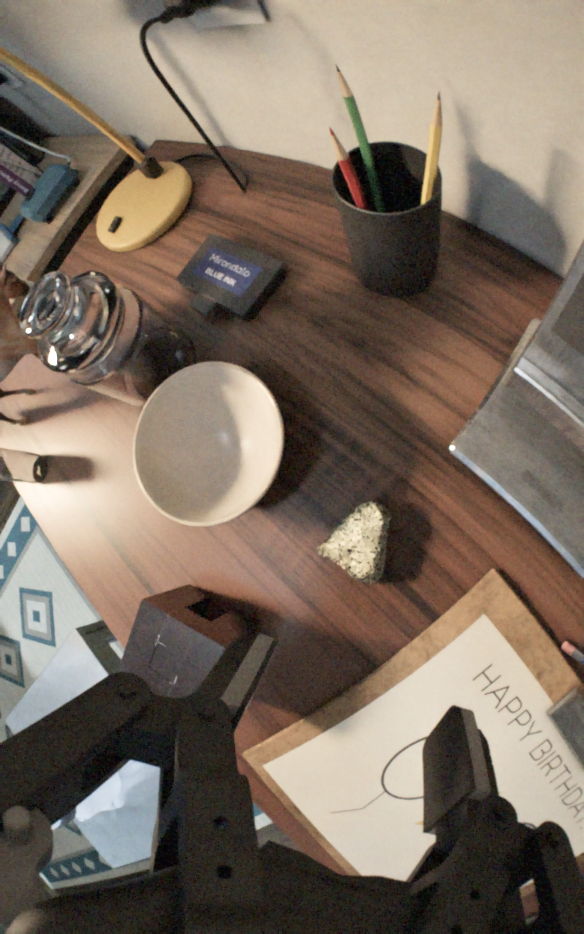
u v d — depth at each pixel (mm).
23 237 569
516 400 197
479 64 84
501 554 206
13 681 1640
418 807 196
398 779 212
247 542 316
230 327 343
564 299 122
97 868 1265
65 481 444
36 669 1546
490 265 215
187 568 344
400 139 197
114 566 391
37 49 284
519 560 198
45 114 507
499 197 174
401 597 243
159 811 64
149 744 73
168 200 381
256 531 312
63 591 1480
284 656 286
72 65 309
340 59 151
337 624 267
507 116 104
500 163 144
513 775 159
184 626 257
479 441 212
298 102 227
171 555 355
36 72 223
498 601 199
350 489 274
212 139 370
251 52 189
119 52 255
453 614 216
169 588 352
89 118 294
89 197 504
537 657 174
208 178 375
